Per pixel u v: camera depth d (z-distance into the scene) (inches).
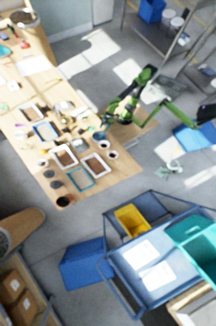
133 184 69.55
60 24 80.93
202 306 27.68
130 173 34.69
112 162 35.25
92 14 84.95
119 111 45.74
